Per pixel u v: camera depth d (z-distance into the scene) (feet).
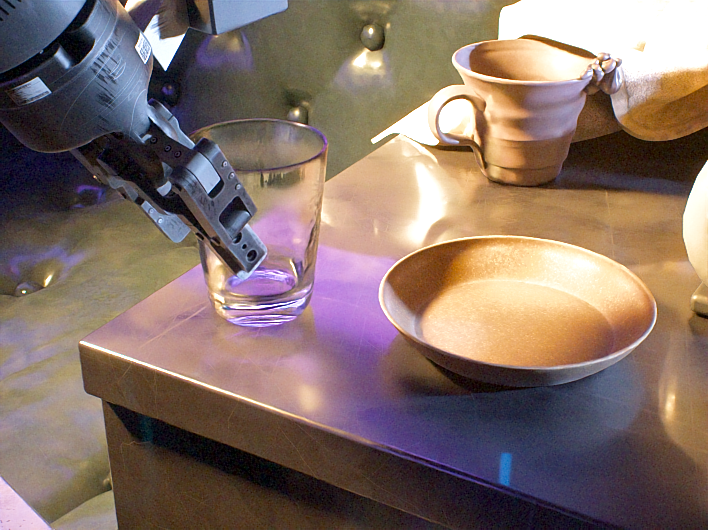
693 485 1.586
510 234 2.343
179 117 4.519
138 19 1.661
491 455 1.650
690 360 1.890
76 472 2.670
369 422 1.727
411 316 1.988
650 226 2.378
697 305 2.008
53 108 1.511
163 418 1.912
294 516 1.889
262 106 4.282
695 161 2.718
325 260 2.235
